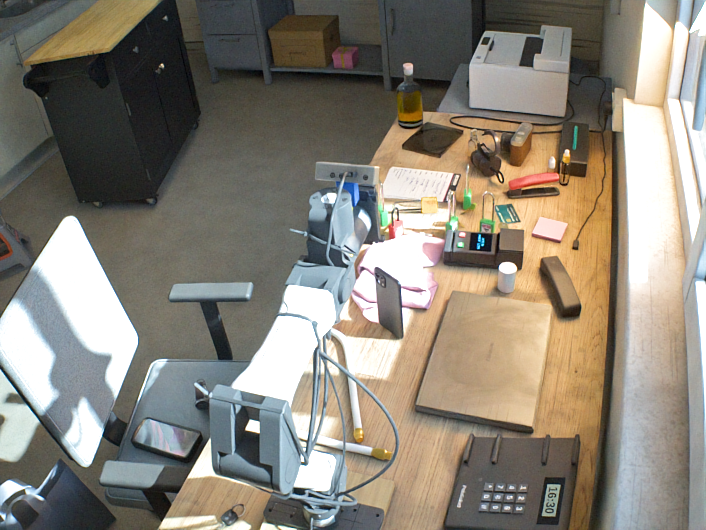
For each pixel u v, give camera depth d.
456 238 1.526
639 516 0.686
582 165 1.733
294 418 1.219
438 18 3.595
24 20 3.303
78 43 2.747
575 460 0.983
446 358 1.268
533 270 1.479
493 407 1.162
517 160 1.818
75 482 1.712
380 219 1.656
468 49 3.655
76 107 2.846
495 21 4.042
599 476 1.127
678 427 0.774
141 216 3.183
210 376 1.681
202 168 3.492
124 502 1.417
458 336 1.311
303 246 2.855
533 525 0.929
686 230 1.037
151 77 3.138
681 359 0.861
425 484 1.078
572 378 1.220
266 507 1.041
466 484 1.042
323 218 0.840
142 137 3.042
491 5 3.981
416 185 1.798
